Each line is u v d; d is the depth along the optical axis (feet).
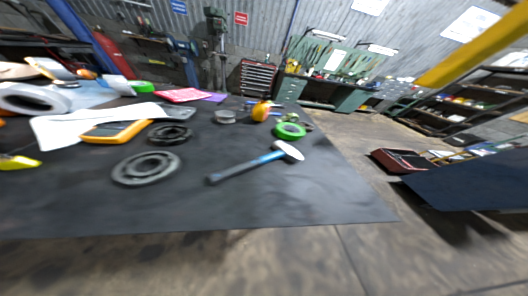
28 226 0.549
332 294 2.094
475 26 7.222
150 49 7.763
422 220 3.538
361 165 5.183
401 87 9.567
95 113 1.220
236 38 7.415
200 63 8.529
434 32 7.415
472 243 3.229
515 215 4.310
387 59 8.640
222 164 1.018
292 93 8.774
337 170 1.193
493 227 3.747
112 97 1.623
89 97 1.526
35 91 0.998
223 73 8.521
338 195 0.959
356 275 2.341
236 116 1.779
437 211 3.888
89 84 1.827
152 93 1.951
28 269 1.800
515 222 4.053
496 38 0.844
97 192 0.702
